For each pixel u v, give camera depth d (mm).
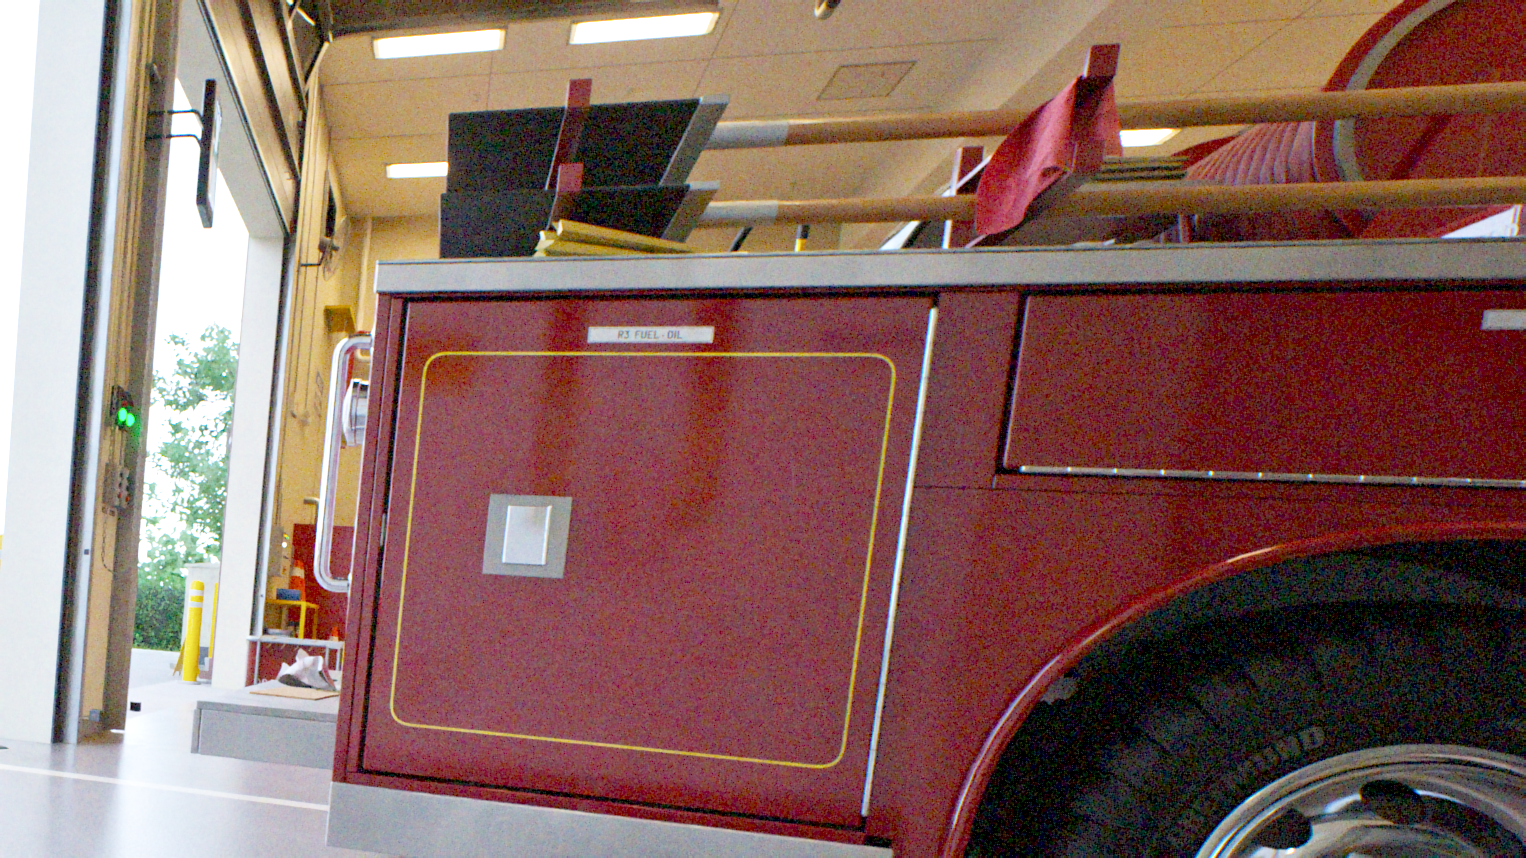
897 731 1275
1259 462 1157
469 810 1419
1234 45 8841
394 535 1431
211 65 6649
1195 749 1219
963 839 1249
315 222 11248
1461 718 1154
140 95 5192
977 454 1235
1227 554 1172
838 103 10234
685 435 1320
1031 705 1222
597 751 1371
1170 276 1164
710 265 1295
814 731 1297
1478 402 1101
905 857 1280
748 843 1322
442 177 12569
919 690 1266
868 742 1281
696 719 1335
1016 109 1343
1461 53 1746
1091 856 1249
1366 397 1127
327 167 11553
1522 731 1141
